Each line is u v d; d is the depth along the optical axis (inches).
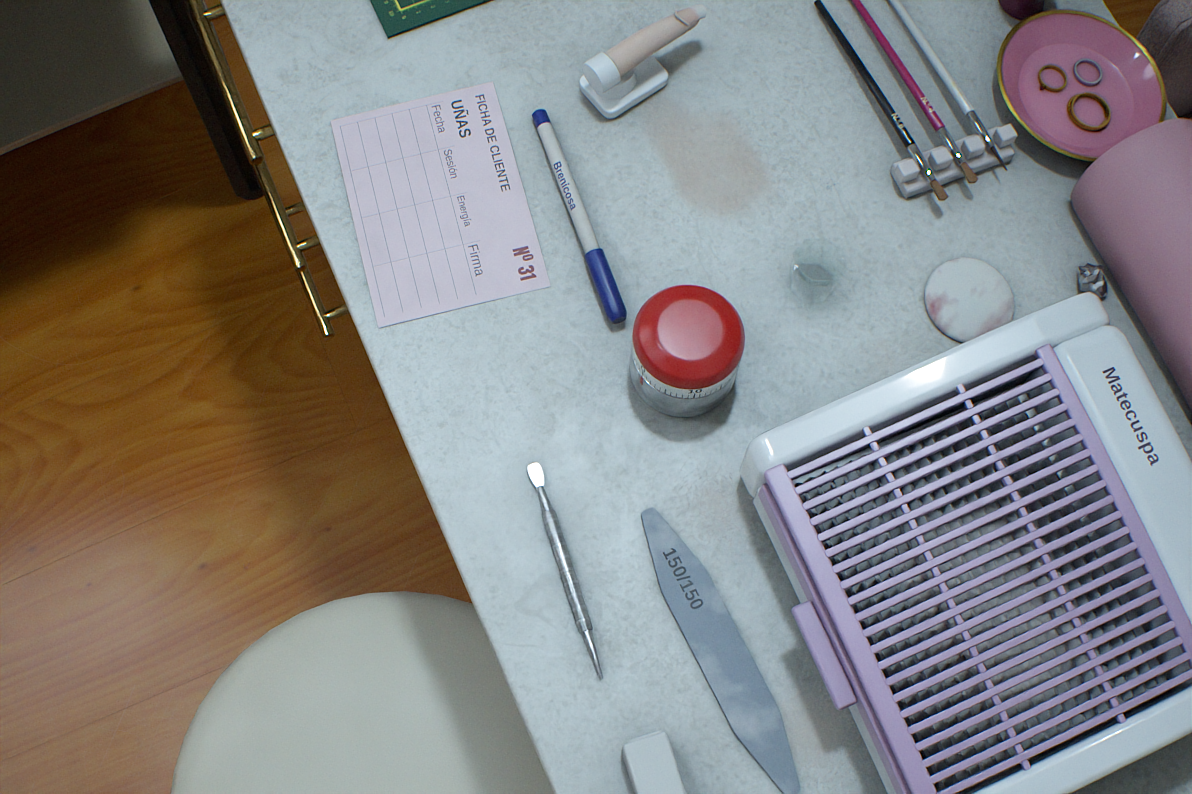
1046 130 34.82
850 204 34.68
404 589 63.65
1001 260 34.30
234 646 63.30
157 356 66.24
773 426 33.53
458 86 35.61
